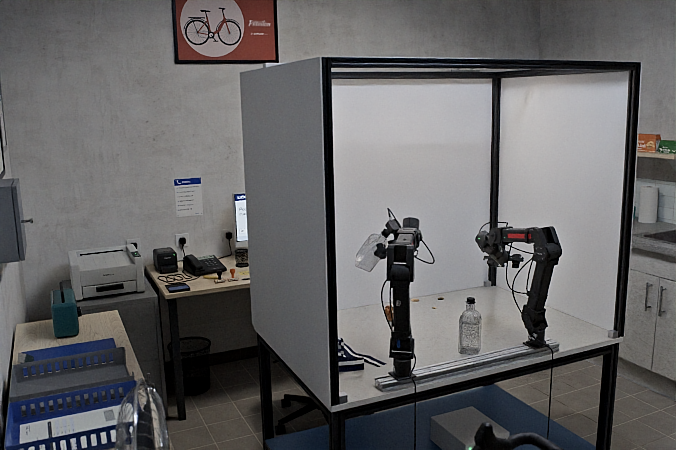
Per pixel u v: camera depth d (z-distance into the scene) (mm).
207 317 4071
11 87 3438
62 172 3625
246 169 2585
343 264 2883
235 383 3924
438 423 2698
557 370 3989
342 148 2785
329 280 1910
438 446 2718
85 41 3561
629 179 2361
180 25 3764
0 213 2079
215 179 4019
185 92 3850
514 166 3009
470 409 2810
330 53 4210
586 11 4475
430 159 2979
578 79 2581
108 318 2566
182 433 3326
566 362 2397
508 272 3129
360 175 2843
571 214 2697
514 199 3033
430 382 2139
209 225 4052
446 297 3058
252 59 3985
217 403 3662
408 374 2102
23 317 3204
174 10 3729
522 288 3042
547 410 3477
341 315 2837
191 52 3818
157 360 3423
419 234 2265
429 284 3095
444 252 3100
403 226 2317
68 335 2349
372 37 4321
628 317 3698
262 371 2748
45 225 3632
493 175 3116
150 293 3416
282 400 3582
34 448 1491
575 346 2409
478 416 2745
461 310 2864
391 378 2108
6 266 2516
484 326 2654
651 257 3510
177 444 3216
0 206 2075
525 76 2831
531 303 2319
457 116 3001
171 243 3966
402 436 2809
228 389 3842
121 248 3670
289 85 2027
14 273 2924
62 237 3683
